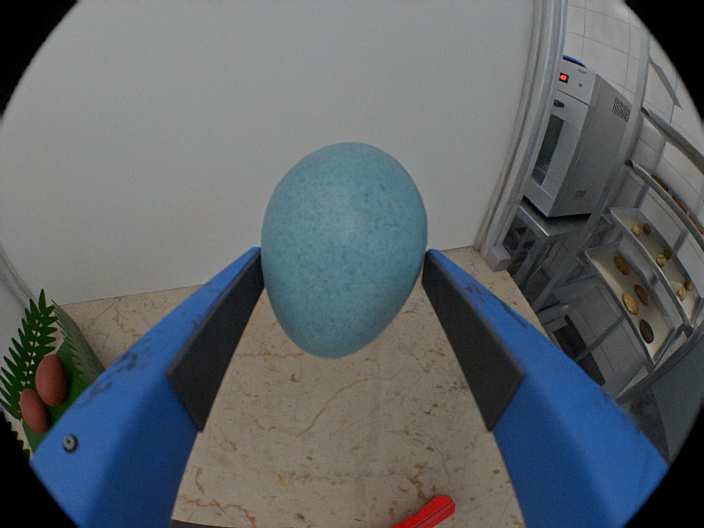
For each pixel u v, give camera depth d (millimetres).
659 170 519
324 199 71
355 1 150
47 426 126
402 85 217
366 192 72
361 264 72
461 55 198
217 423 218
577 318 1179
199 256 307
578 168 627
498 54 196
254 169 249
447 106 239
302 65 188
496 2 148
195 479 171
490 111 248
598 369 985
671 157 422
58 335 244
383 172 76
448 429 223
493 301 61
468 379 59
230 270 76
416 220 79
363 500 176
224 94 188
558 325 1023
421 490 181
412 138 261
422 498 175
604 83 396
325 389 255
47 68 69
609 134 539
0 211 120
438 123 253
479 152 287
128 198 224
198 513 145
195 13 123
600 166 641
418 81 216
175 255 296
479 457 198
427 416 234
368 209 71
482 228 378
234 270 77
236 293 71
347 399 248
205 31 140
